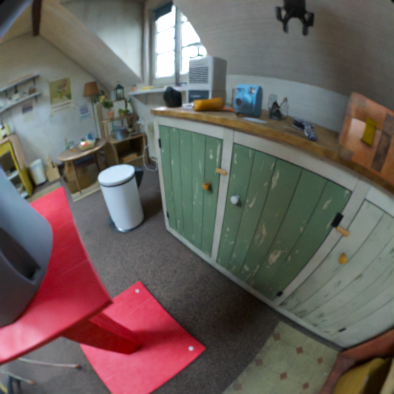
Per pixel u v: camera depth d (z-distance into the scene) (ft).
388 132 0.532
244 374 1.541
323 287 1.557
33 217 0.550
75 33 2.711
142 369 1.565
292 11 0.723
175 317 2.398
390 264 0.807
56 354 1.317
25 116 4.355
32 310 0.336
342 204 1.137
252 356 1.791
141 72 4.759
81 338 0.879
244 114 1.929
